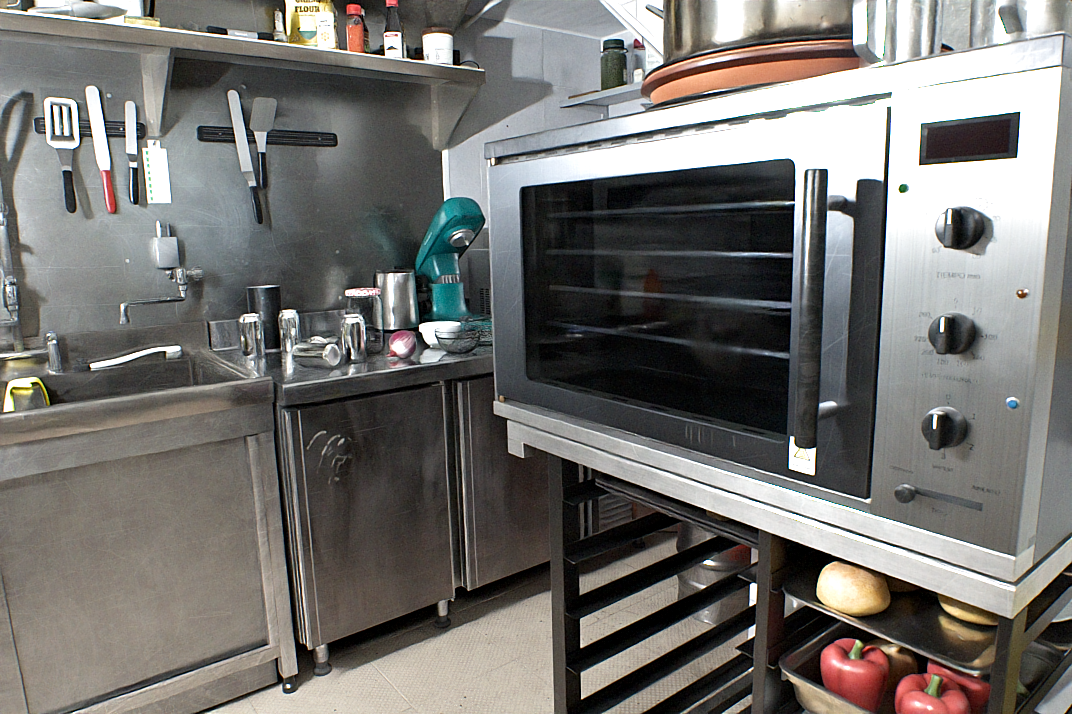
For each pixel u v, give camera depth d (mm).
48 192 1954
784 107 806
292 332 2154
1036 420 656
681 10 1042
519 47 2853
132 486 1601
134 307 2124
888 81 710
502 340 1319
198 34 1873
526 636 2128
